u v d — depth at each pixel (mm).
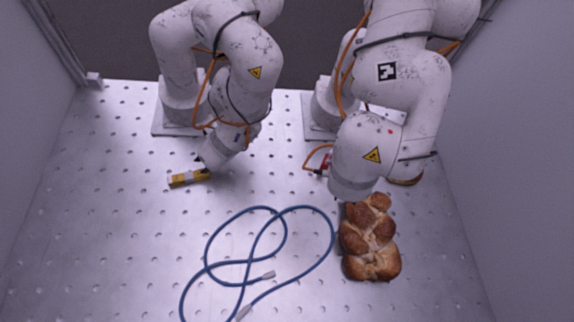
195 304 619
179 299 620
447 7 448
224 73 568
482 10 694
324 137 851
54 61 748
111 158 754
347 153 411
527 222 602
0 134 591
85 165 737
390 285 683
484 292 700
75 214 678
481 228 716
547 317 560
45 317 579
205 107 795
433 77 372
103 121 803
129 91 861
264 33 459
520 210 618
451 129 828
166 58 639
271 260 679
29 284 603
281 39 2271
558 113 549
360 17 2518
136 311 601
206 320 607
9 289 598
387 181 815
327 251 696
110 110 822
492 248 684
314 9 2498
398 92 387
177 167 763
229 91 539
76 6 2181
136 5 2263
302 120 883
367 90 401
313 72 2140
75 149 755
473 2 448
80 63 807
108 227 673
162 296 619
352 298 660
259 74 458
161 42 606
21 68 640
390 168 404
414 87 378
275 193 760
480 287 705
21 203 650
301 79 2093
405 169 399
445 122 854
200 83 796
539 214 578
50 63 733
